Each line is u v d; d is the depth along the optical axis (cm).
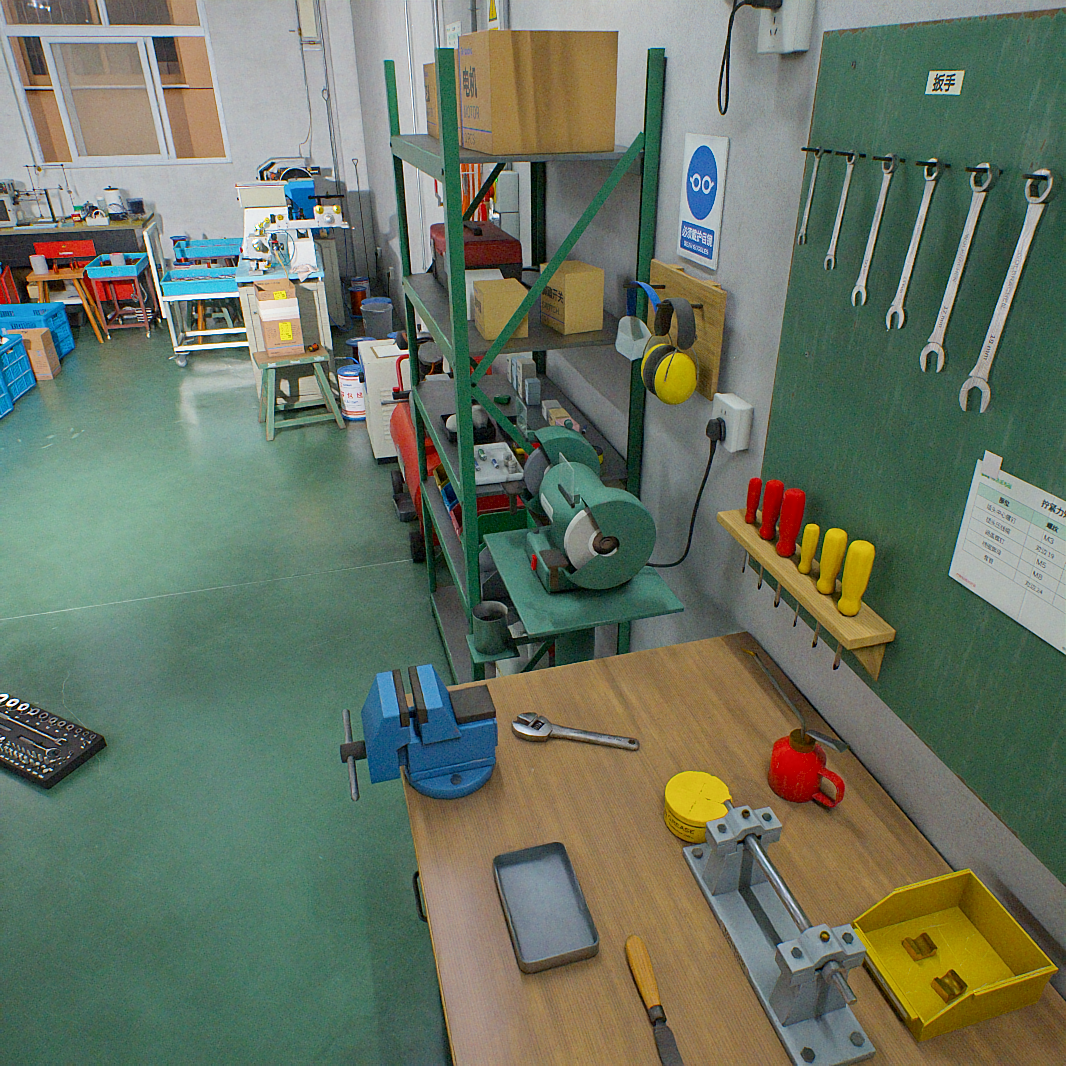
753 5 113.0
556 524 157.9
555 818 115.9
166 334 649.1
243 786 229.8
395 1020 172.0
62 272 611.0
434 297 217.7
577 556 150.3
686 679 142.6
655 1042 88.8
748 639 152.6
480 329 184.8
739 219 138.1
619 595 162.5
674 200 160.7
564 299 180.5
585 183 208.0
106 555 343.8
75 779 232.7
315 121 765.2
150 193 756.7
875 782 121.3
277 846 211.6
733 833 98.8
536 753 127.2
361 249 814.8
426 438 325.1
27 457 435.7
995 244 84.1
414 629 295.1
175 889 200.5
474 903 104.1
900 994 89.8
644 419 191.7
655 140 161.8
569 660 178.7
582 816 116.2
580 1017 91.2
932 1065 86.5
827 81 106.2
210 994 177.3
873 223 98.1
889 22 98.4
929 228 92.6
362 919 192.9
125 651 285.2
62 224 647.7
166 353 602.9
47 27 684.7
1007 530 87.7
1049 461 81.5
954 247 89.5
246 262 482.3
